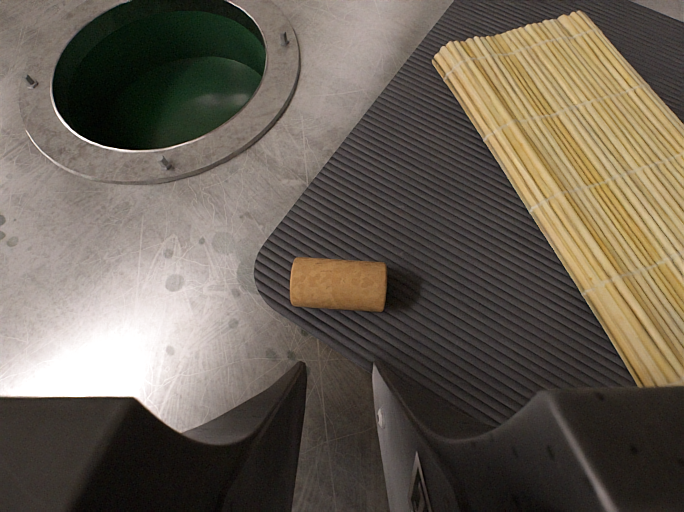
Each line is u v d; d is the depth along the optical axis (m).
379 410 0.115
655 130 0.213
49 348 0.181
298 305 0.171
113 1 0.265
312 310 0.184
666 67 0.242
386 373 0.117
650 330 0.169
